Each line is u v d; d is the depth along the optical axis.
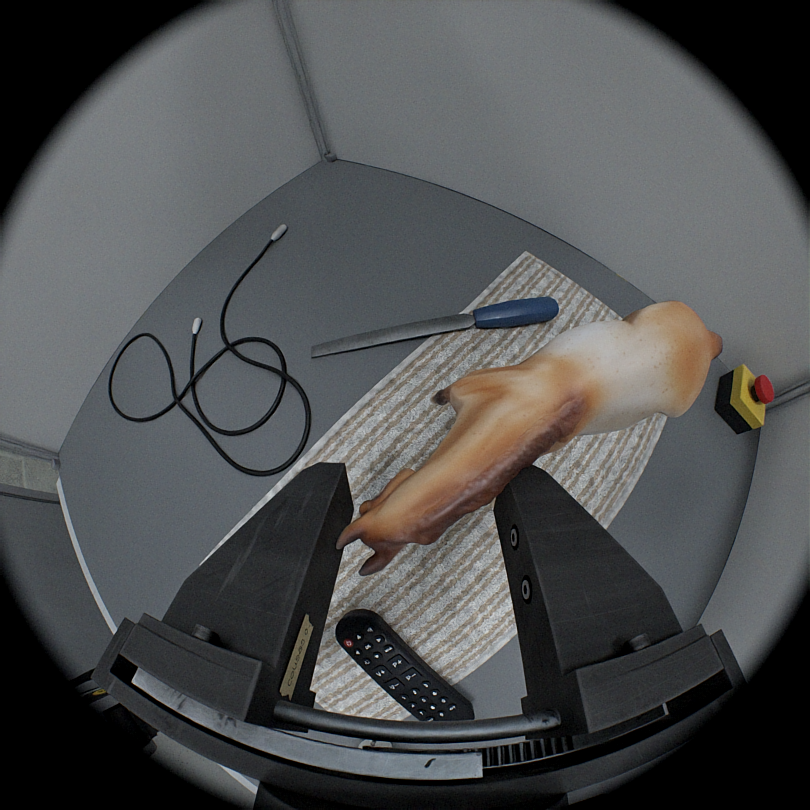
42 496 0.631
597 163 0.244
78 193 0.189
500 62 0.195
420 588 0.246
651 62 0.094
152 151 0.252
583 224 0.336
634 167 0.213
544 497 0.081
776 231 0.117
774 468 0.190
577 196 0.305
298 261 0.410
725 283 0.218
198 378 0.355
